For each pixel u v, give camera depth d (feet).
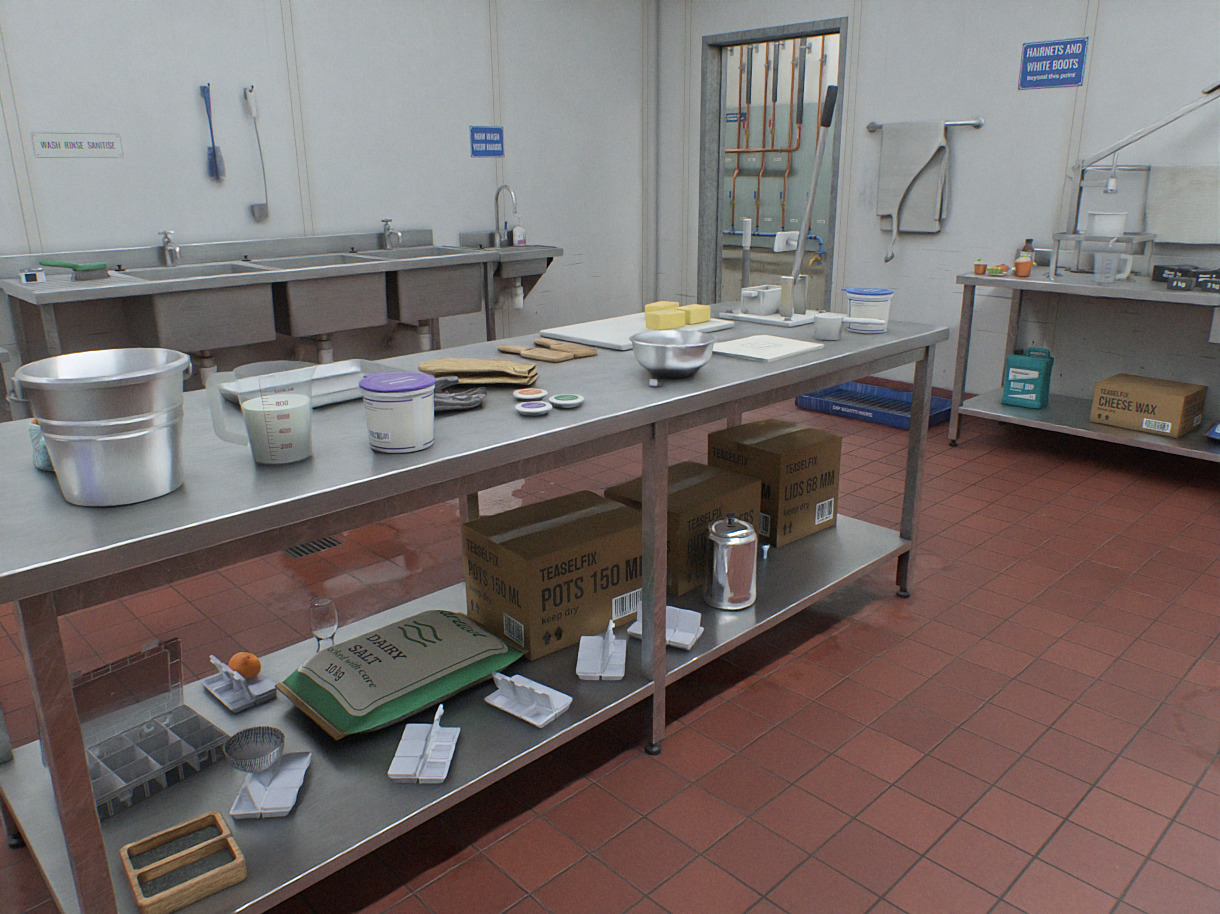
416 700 6.311
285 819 5.427
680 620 7.431
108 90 12.792
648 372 6.978
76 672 5.592
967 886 5.740
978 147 15.292
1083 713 7.518
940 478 13.111
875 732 7.298
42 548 3.852
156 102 13.239
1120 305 14.237
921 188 15.989
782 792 6.614
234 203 14.288
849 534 9.486
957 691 7.849
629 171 19.905
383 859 6.016
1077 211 13.612
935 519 11.615
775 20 17.540
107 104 12.818
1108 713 7.515
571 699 6.486
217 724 6.361
